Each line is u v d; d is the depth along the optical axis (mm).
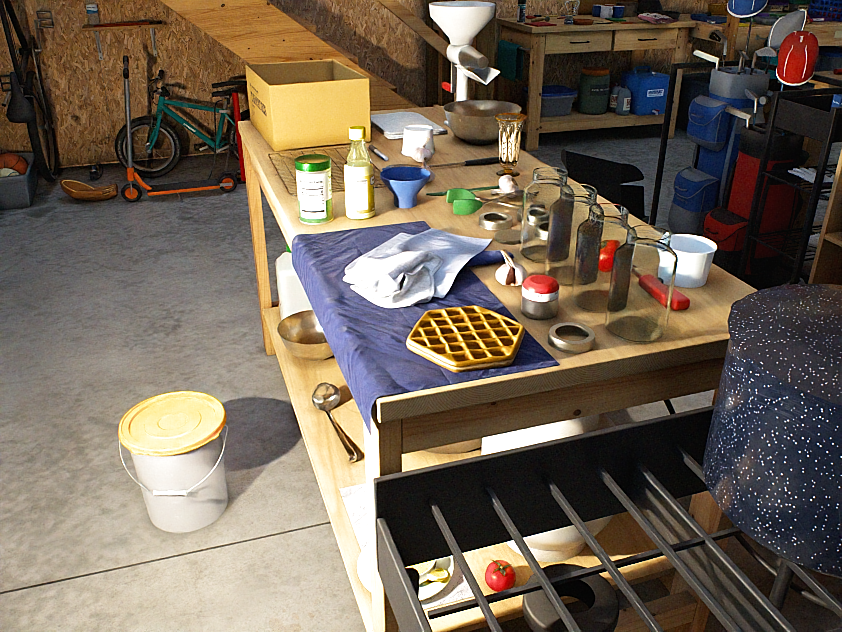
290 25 4219
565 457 1108
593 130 5994
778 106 2753
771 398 895
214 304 3263
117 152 4734
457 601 1579
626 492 1186
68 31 4708
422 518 1072
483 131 2220
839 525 881
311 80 2561
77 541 2005
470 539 1122
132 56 4890
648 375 1247
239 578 1895
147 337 3004
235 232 4022
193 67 5038
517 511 1127
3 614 1785
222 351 2905
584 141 5690
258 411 2548
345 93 2224
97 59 4832
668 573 1662
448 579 1602
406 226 1671
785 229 3112
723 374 1017
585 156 3667
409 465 1979
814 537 904
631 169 3551
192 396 2097
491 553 1700
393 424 1123
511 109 2347
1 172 4339
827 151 2571
